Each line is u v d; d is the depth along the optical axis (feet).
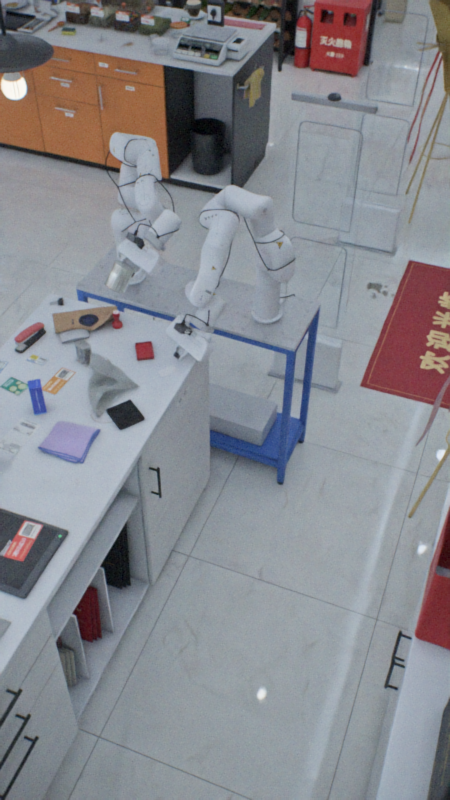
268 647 10.154
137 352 9.647
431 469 12.280
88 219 17.216
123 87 16.875
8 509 7.998
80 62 16.867
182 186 18.222
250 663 10.000
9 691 6.994
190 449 10.431
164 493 9.855
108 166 18.616
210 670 9.930
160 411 8.990
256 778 9.034
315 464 12.327
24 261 16.088
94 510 7.994
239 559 11.081
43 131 18.360
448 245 16.614
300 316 10.590
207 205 9.097
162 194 17.981
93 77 16.983
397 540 11.336
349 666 9.986
